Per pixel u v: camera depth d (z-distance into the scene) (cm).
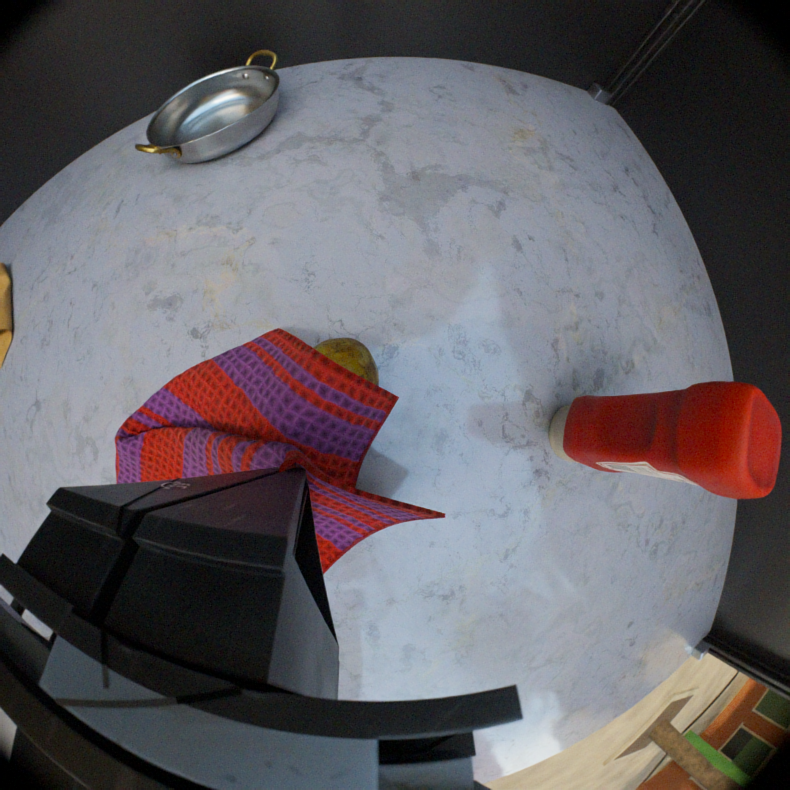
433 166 23.0
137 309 19.6
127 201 19.8
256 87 20.4
